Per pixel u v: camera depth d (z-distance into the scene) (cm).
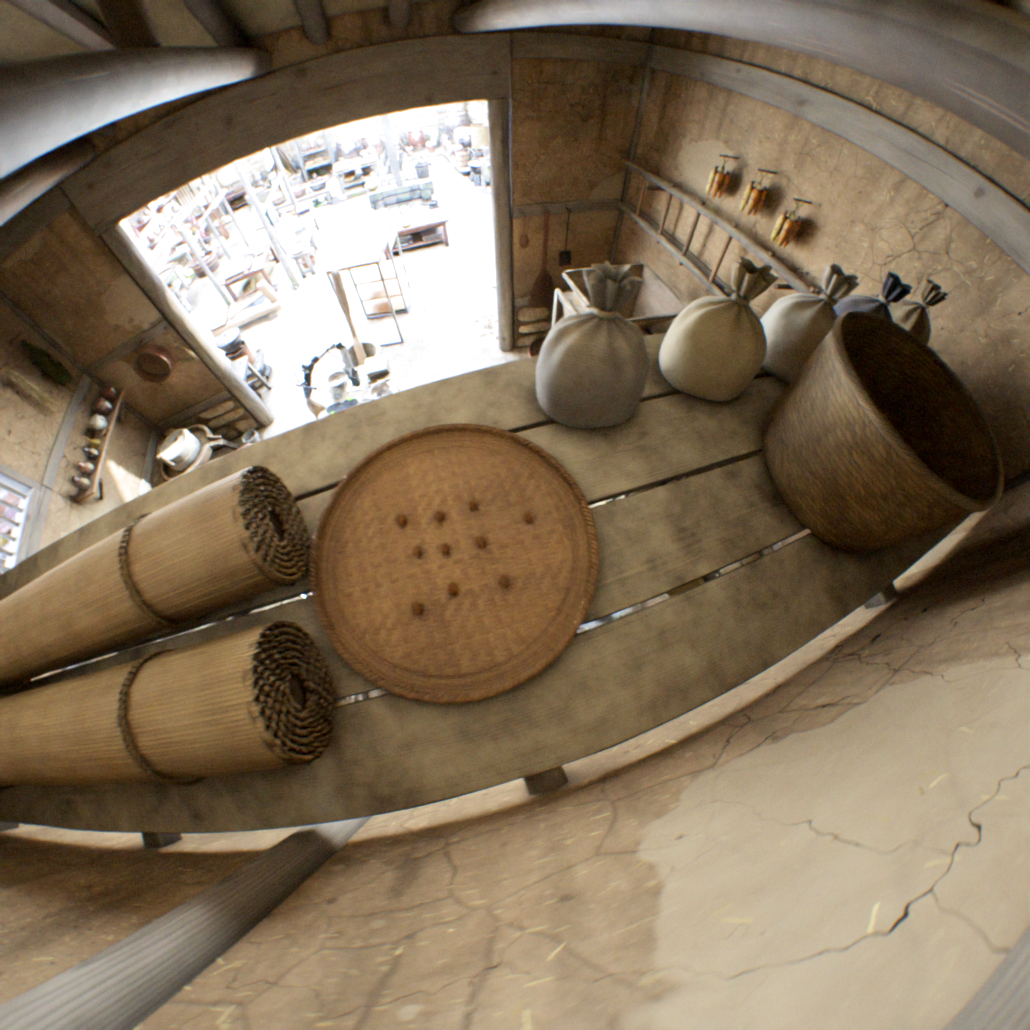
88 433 172.6
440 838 40.7
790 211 114.1
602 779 46.8
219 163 115.4
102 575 37.9
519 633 55.4
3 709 28.6
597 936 16.6
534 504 63.6
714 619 56.6
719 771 34.8
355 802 45.7
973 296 61.1
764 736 37.7
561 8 45.0
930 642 32.5
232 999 10.8
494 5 61.9
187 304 399.0
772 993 7.7
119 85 17.8
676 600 57.9
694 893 17.6
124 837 43.4
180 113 81.9
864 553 60.4
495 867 30.2
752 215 129.9
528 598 57.5
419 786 47.2
